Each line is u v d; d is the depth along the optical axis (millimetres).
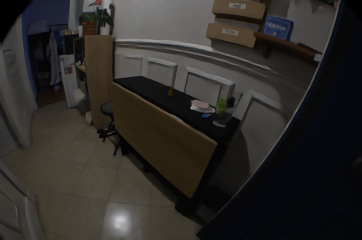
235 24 447
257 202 371
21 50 795
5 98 525
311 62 319
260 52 457
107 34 966
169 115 535
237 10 387
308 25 281
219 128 494
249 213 409
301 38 325
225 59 560
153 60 844
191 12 542
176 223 837
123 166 1123
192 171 573
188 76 734
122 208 827
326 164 207
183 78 768
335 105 163
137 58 938
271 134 568
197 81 712
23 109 968
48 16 1386
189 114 535
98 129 1437
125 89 692
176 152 592
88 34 806
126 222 757
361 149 143
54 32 1611
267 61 456
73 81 1489
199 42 604
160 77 875
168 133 575
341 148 175
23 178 656
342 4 71
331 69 146
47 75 1993
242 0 352
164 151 651
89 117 1424
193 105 619
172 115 538
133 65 1015
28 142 909
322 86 171
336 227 209
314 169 230
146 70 936
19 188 446
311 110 202
